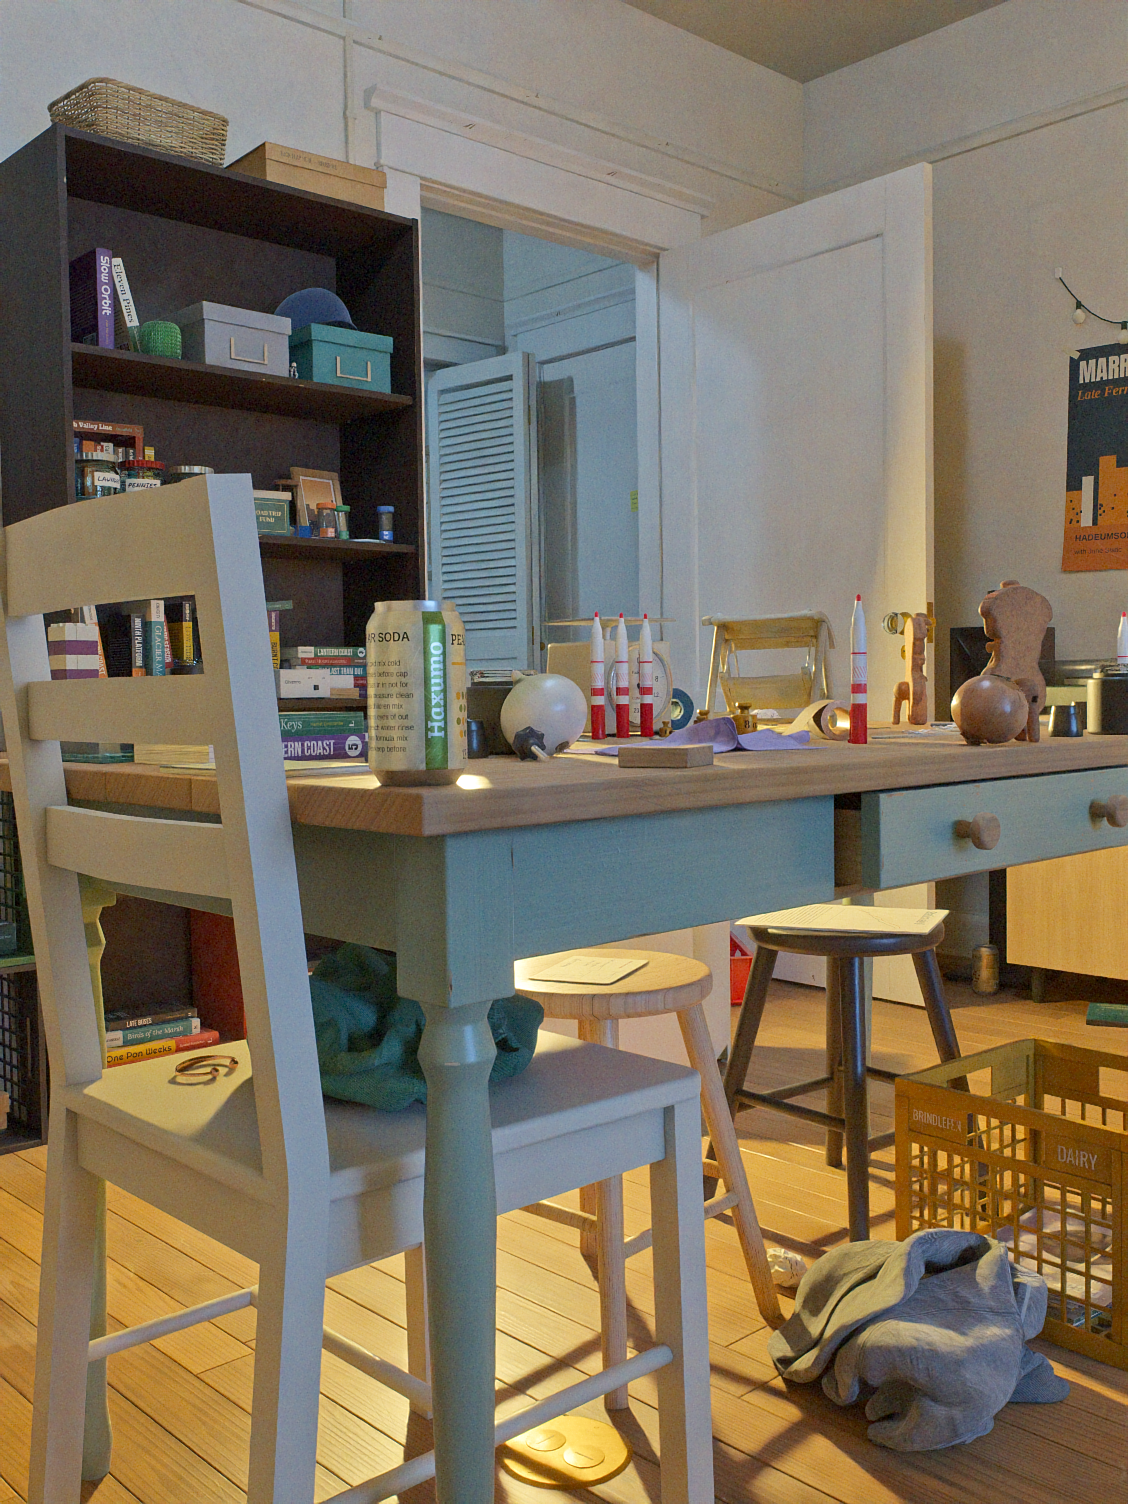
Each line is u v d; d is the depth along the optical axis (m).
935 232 4.144
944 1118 1.817
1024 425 3.962
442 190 3.512
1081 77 3.800
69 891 1.255
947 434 4.142
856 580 3.568
